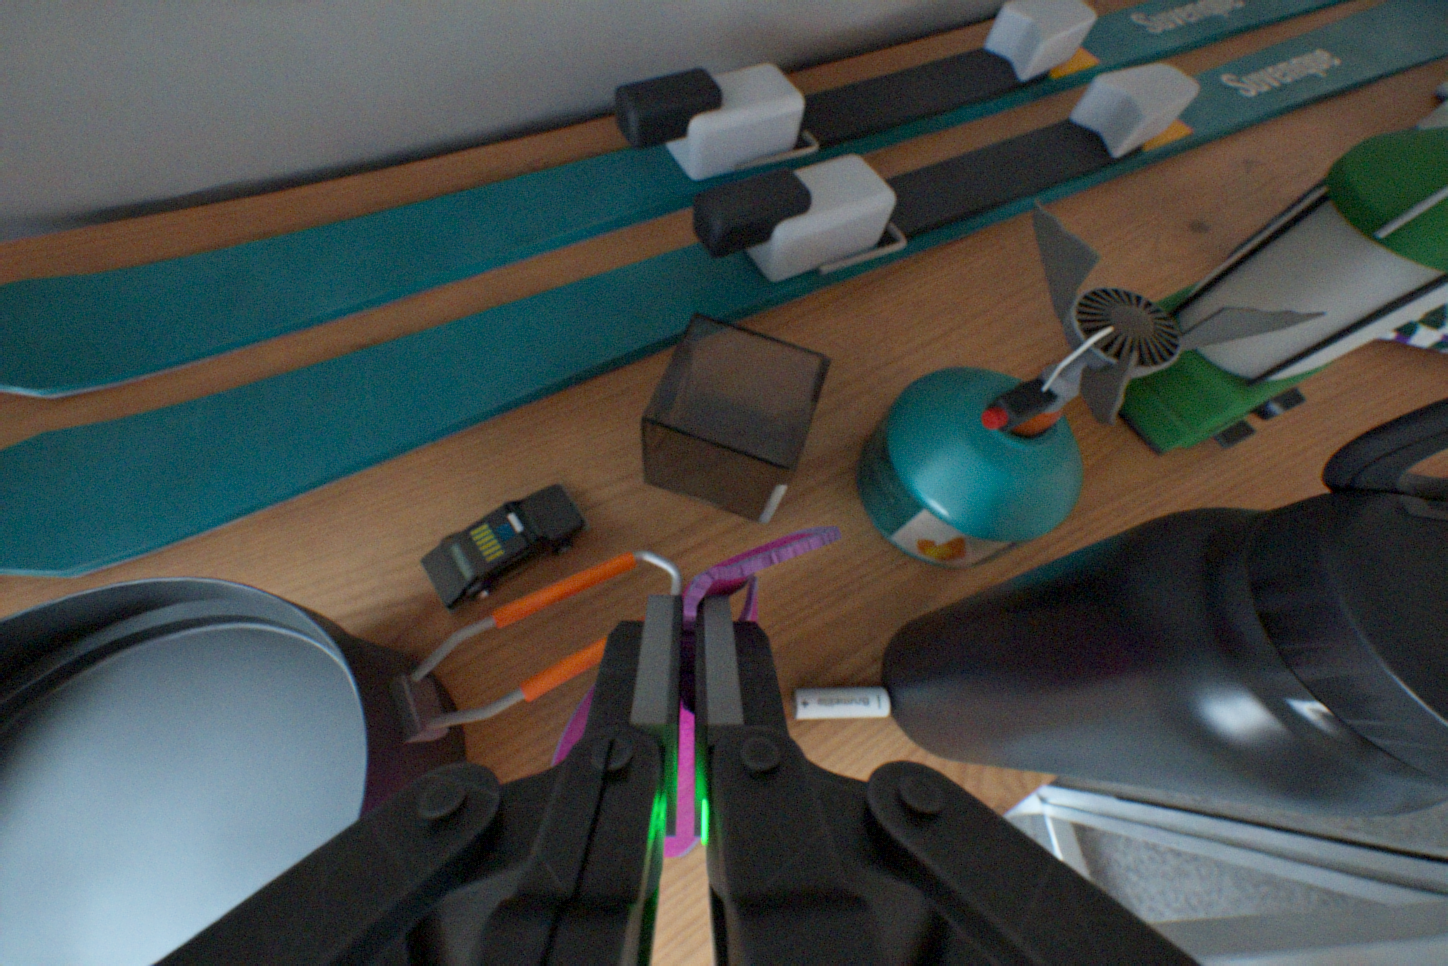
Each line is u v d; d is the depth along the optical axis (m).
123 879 0.175
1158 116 0.461
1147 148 0.504
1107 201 0.495
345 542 0.309
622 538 0.323
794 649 0.304
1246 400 0.328
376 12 0.312
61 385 0.327
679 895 0.252
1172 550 0.143
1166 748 0.142
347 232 0.396
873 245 0.417
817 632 0.309
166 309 0.358
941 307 0.424
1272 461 0.385
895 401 0.313
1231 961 0.292
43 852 0.177
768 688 0.089
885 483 0.308
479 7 0.335
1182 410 0.353
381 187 0.430
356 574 0.302
